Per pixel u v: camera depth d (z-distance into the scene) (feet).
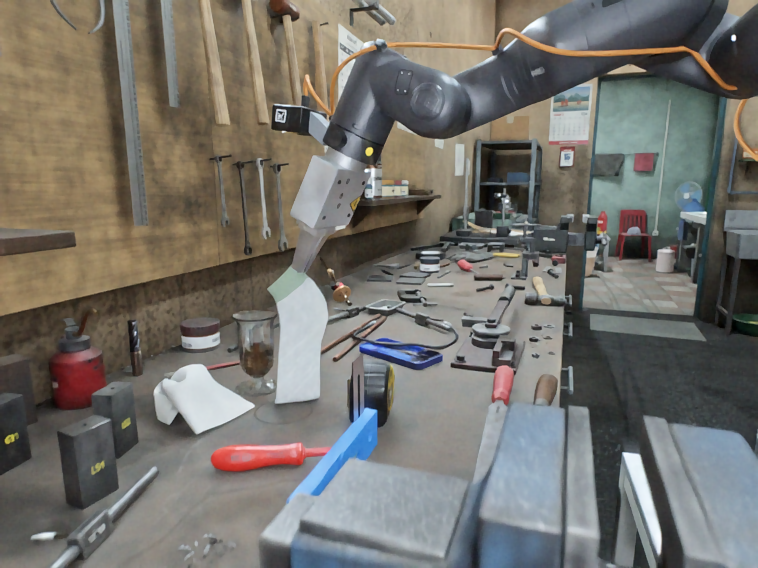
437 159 9.638
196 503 1.670
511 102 2.134
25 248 1.734
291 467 1.882
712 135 25.151
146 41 2.841
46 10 2.299
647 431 0.944
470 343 3.235
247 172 3.815
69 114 2.439
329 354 3.126
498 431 2.075
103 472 1.688
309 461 1.922
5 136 2.172
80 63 2.474
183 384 2.151
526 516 0.711
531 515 0.713
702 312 14.606
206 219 3.419
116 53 2.663
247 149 3.795
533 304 4.395
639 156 26.106
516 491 0.768
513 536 0.704
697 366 11.020
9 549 1.460
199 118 3.286
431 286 5.168
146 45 2.843
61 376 2.318
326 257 5.440
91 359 2.366
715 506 0.733
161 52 2.949
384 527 0.918
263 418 2.274
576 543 0.675
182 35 3.094
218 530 1.540
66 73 2.410
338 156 2.116
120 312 2.943
